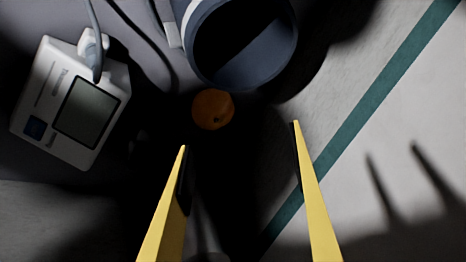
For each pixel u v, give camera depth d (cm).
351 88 57.0
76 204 75.5
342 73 58.9
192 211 68.9
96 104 57.6
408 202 47.0
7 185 72.4
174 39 52.3
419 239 45.2
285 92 70.0
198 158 78.3
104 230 74.3
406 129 48.6
